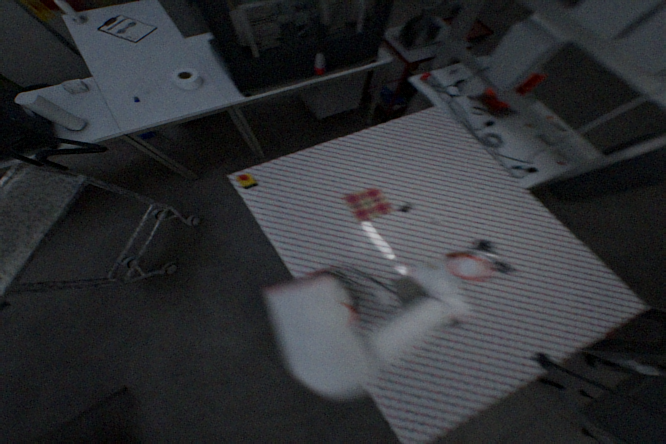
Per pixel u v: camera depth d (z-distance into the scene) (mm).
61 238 1767
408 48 1571
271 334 1627
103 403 1329
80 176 1033
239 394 1508
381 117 2279
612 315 956
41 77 2019
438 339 896
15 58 1838
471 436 1495
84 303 1634
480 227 1053
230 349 1586
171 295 1677
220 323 1634
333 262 971
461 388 848
